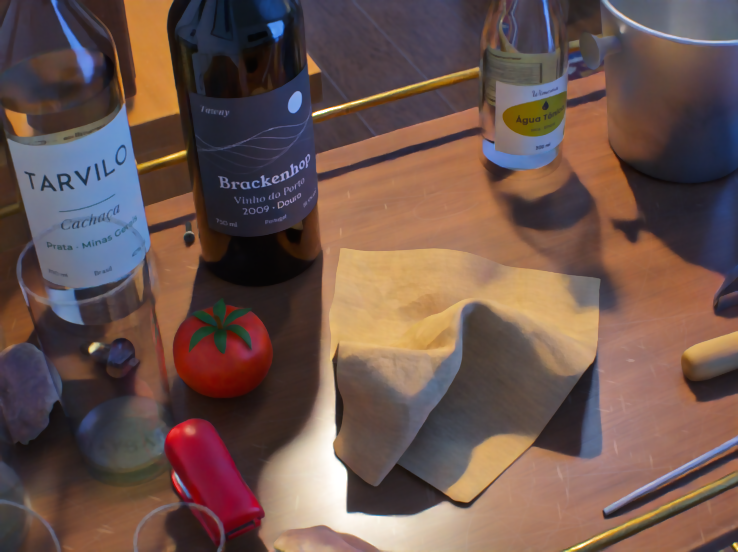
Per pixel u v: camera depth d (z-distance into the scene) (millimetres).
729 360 706
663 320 756
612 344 742
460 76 899
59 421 710
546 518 646
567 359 677
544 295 772
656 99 812
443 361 661
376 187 866
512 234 823
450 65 2431
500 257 806
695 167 845
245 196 743
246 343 697
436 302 763
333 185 869
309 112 743
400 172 878
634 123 841
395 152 896
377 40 2512
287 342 754
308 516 654
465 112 931
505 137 842
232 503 627
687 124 817
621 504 646
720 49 768
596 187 858
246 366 695
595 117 922
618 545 630
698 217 829
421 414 656
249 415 710
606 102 936
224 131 712
